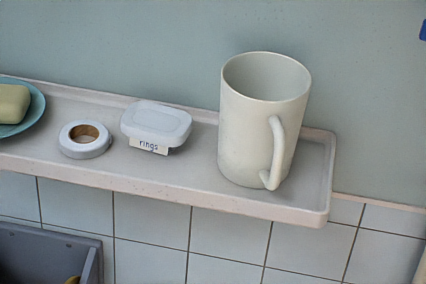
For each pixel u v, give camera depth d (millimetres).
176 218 884
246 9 688
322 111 744
